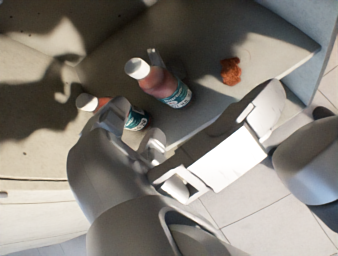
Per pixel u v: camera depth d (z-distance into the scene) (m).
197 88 0.396
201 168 0.100
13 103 0.299
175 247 0.055
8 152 0.236
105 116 0.172
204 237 0.056
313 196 0.131
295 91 0.635
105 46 0.540
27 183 0.232
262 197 0.742
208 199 0.830
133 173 0.102
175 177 0.119
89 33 0.505
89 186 0.099
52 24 0.429
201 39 0.416
